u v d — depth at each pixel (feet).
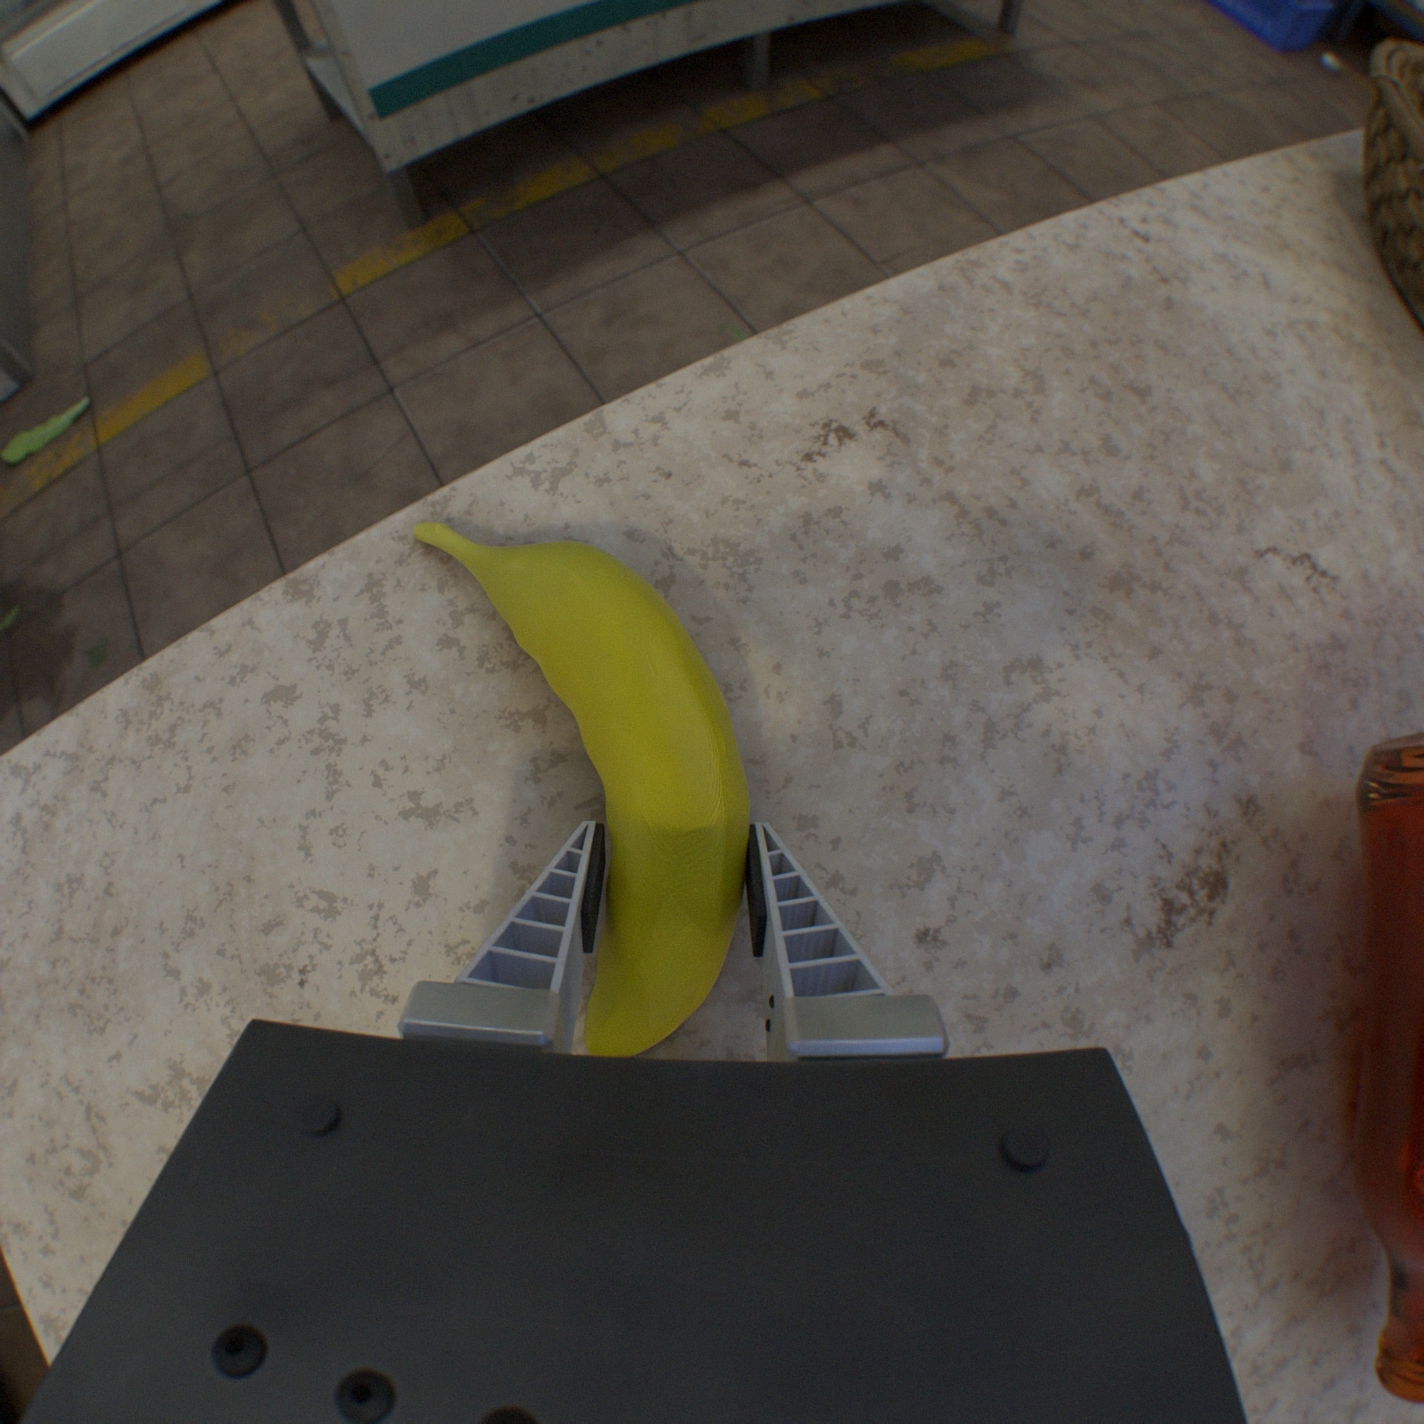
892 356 0.684
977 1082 0.273
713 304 3.959
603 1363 0.198
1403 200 0.495
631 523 0.688
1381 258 0.579
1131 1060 0.473
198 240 5.137
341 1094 0.312
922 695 0.592
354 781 0.673
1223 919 0.481
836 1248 0.222
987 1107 0.261
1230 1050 0.450
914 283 0.704
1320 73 3.682
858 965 0.395
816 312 0.716
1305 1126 0.407
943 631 0.602
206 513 4.251
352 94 3.578
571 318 4.116
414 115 3.822
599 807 0.623
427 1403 0.189
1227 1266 0.392
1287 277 0.611
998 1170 0.234
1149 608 0.565
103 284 5.268
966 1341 0.179
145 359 4.820
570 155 4.571
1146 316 0.639
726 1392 0.183
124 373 4.830
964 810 0.560
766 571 0.649
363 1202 0.262
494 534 0.713
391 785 0.665
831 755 0.595
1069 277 0.671
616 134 4.560
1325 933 0.448
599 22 3.624
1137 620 0.565
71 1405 0.178
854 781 0.586
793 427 0.683
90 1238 0.598
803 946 0.427
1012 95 4.090
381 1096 0.310
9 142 6.185
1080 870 0.525
